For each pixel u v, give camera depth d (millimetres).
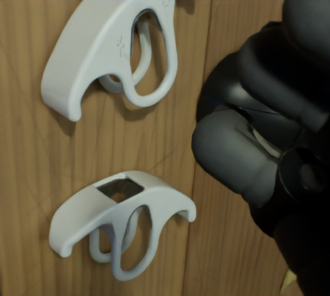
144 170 381
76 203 337
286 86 89
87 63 276
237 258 524
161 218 370
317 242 92
